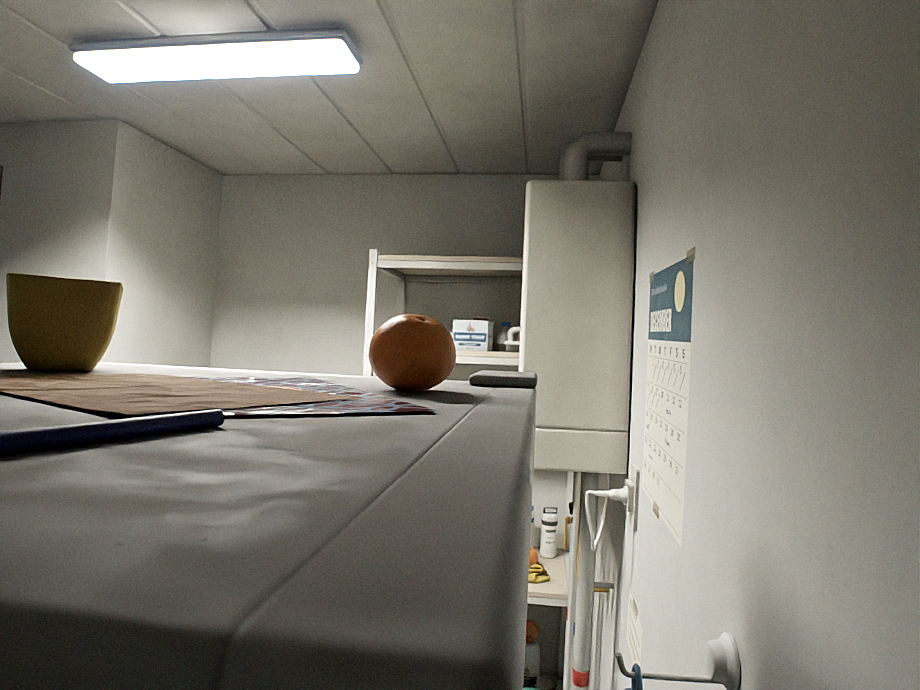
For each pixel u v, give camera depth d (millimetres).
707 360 664
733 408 566
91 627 78
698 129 737
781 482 445
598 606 1573
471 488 163
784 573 429
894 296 310
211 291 2271
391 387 506
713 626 588
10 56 1325
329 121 1695
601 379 1200
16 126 1768
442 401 403
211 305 2275
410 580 97
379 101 1540
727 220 608
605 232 1214
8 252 1748
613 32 1150
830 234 384
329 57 1193
